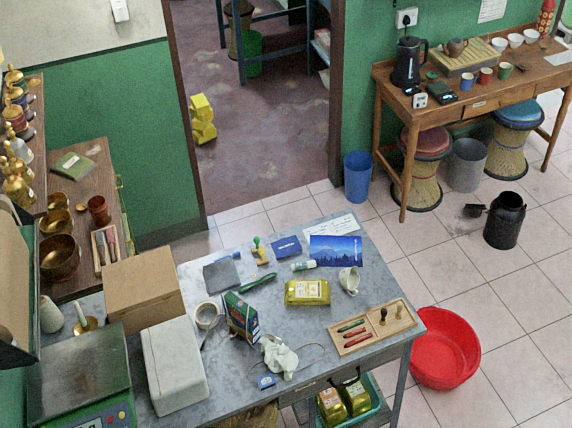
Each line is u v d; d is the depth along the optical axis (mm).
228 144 3885
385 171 3614
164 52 2534
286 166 3686
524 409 2420
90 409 1505
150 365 1576
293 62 4685
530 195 3401
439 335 2701
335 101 3120
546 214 3278
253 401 1595
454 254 3078
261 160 3742
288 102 4244
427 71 3041
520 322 2743
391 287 1874
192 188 3065
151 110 2681
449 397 2472
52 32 2289
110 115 2611
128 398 1527
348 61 2977
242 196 3487
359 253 1988
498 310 2799
